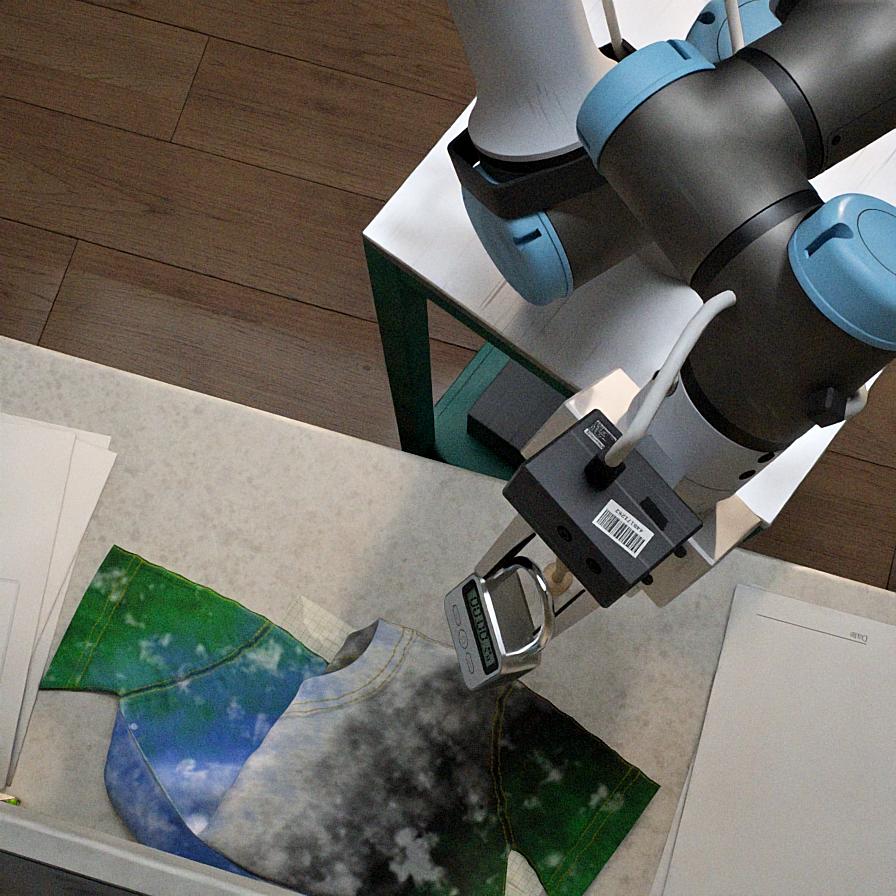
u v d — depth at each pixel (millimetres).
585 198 695
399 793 842
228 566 878
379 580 876
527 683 862
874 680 859
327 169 1902
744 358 518
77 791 848
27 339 1850
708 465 554
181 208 1890
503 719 855
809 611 868
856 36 526
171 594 872
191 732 853
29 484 885
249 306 1859
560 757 849
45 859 322
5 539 877
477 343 1847
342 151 1908
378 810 835
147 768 826
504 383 1503
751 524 605
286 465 893
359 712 849
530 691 859
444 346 1846
